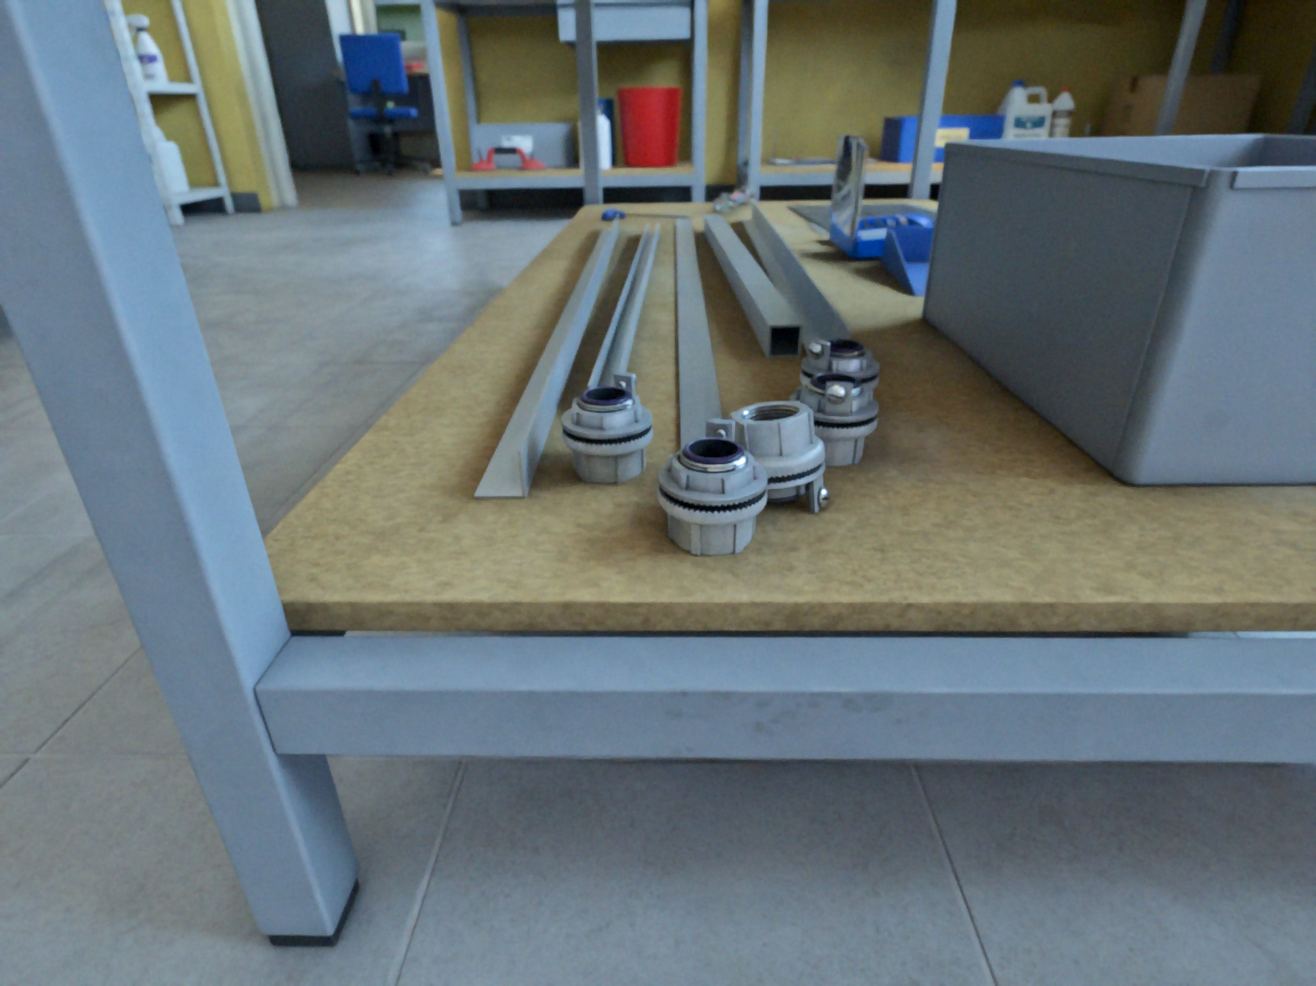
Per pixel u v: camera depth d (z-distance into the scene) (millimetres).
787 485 391
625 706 315
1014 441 488
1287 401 400
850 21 3179
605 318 802
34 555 766
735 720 317
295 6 6002
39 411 1151
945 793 480
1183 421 407
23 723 551
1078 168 469
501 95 3340
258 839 356
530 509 416
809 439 400
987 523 393
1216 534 379
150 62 3126
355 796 486
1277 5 2934
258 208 3577
